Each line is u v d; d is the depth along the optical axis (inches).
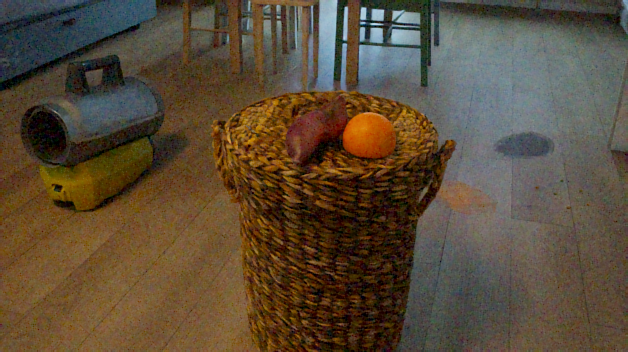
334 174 42.61
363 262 47.43
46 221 76.16
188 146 96.65
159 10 186.58
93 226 75.23
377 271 48.42
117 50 146.36
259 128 49.82
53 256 69.38
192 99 115.85
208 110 110.74
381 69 133.39
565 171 89.51
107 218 76.95
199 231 74.39
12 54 119.02
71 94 75.15
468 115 109.51
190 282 65.31
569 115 109.80
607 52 148.08
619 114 93.10
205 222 76.28
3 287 64.16
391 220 46.98
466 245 71.93
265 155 45.32
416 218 48.78
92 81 125.37
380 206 44.53
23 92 119.33
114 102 79.22
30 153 74.96
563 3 190.84
